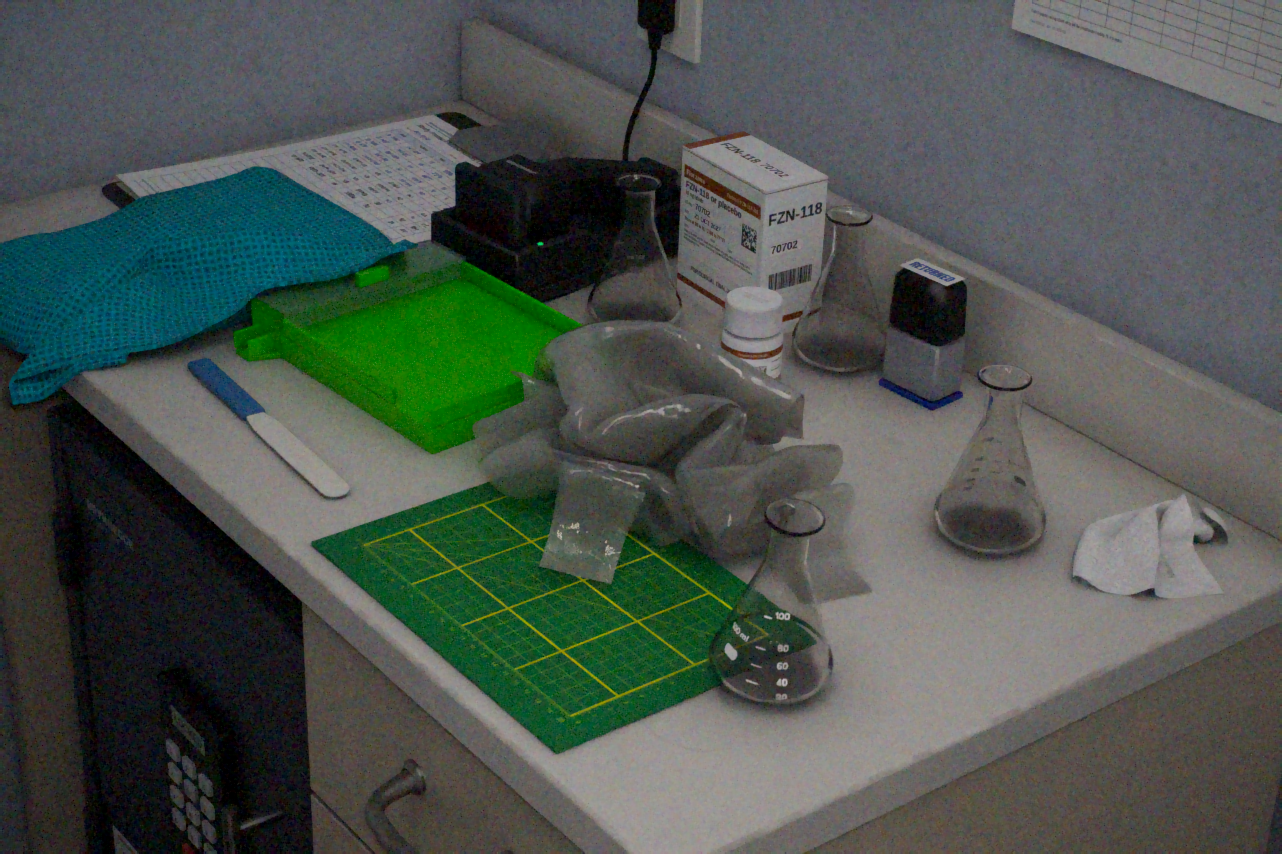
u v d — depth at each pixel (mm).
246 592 1514
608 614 1241
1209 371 1379
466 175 1581
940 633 1240
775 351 1450
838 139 1596
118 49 1732
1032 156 1449
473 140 1815
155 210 1684
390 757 1286
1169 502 1348
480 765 1199
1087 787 1259
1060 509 1361
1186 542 1324
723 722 1162
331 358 1453
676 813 1096
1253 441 1331
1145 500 1374
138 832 1826
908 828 1167
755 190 1502
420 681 1202
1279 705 1356
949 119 1501
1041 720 1196
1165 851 1342
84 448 1683
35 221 1685
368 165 1783
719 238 1551
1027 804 1228
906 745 1150
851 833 1138
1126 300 1418
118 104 1751
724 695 1183
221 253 1591
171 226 1662
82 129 1741
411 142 1828
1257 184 1311
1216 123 1323
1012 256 1488
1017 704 1184
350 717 1315
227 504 1344
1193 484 1378
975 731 1163
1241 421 1334
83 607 1786
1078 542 1313
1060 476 1396
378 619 1235
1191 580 1295
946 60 1488
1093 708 1222
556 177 1581
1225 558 1318
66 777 1940
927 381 1462
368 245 1642
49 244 1619
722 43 1671
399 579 1266
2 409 1759
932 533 1332
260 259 1600
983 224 1502
